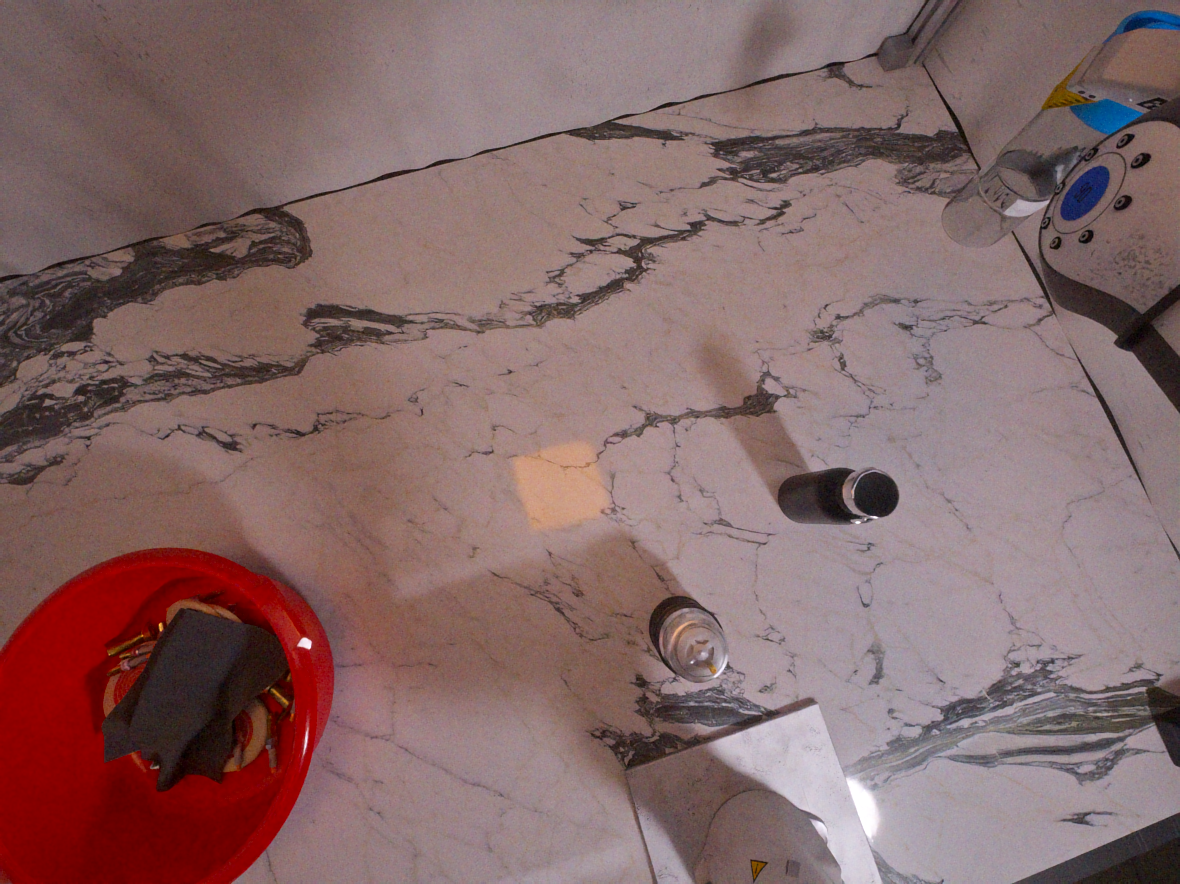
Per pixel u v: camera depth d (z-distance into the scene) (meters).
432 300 0.754
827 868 0.523
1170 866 1.388
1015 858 0.617
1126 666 0.665
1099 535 0.699
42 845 0.507
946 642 0.668
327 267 0.763
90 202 0.676
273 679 0.599
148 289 0.751
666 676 0.654
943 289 0.771
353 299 0.753
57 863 0.502
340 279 0.759
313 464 0.703
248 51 0.555
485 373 0.733
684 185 0.800
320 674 0.589
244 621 0.656
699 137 0.818
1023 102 0.723
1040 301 0.769
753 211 0.793
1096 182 0.205
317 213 0.781
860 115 0.832
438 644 0.658
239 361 0.731
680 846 0.607
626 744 0.638
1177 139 0.181
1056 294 0.236
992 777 0.635
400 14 0.567
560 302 0.757
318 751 0.630
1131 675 0.662
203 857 0.529
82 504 0.687
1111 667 0.664
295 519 0.687
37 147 0.579
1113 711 0.653
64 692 0.580
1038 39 0.683
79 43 0.500
